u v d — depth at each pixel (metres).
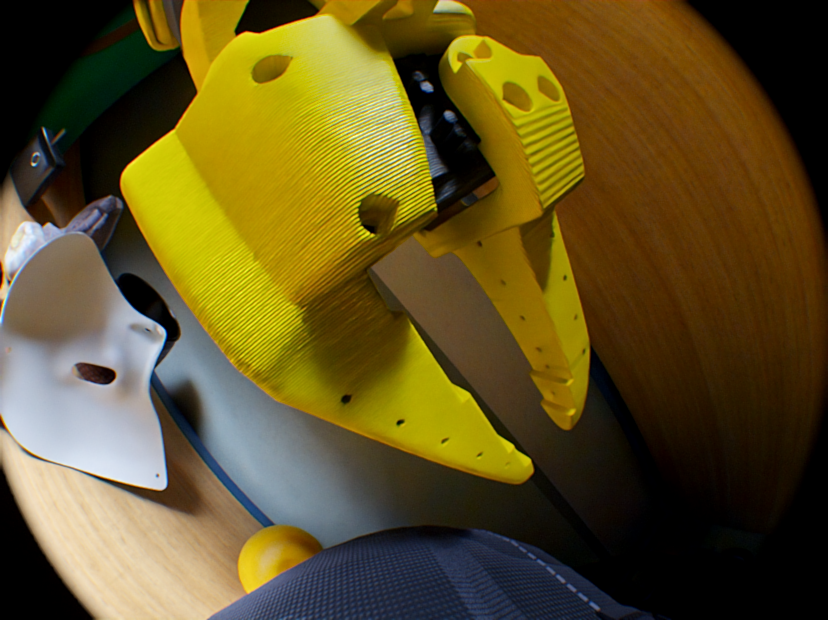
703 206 0.148
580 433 0.409
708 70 0.064
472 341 0.389
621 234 0.246
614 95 0.152
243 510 0.244
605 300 0.323
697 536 0.487
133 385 0.140
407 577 0.056
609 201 0.234
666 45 0.078
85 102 0.120
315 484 0.309
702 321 0.207
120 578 0.061
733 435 0.208
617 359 0.364
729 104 0.069
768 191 0.079
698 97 0.090
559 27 0.134
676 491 0.371
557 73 0.175
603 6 0.089
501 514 0.354
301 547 0.171
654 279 0.241
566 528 0.374
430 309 0.383
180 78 0.350
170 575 0.100
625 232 0.240
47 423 0.072
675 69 0.089
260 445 0.302
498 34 0.178
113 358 0.129
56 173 0.113
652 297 0.256
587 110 0.183
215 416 0.294
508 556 0.066
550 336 0.054
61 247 0.079
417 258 0.392
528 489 0.370
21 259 0.072
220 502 0.221
